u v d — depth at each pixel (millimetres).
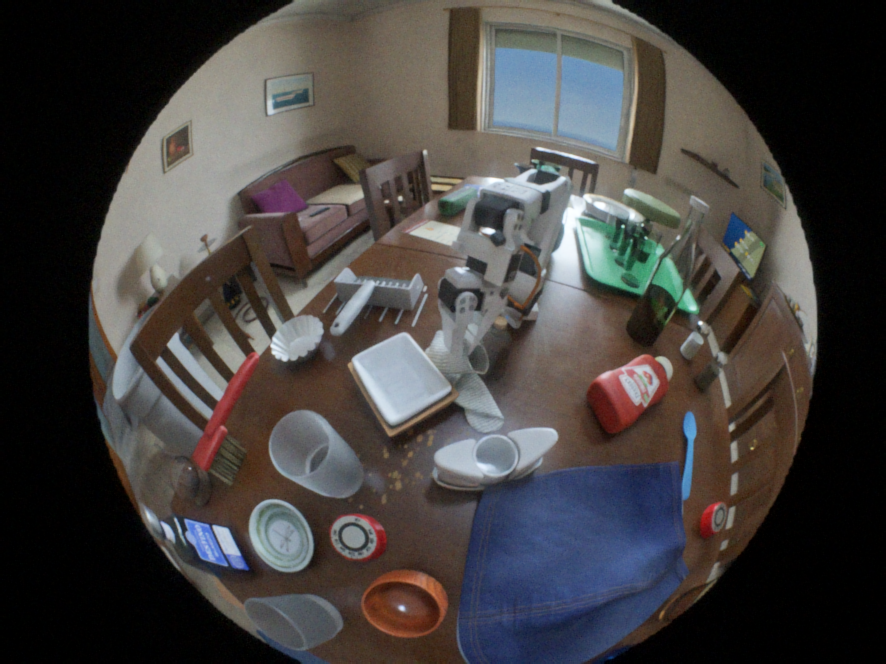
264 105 1202
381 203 850
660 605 83
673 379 358
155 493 466
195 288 350
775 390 189
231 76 622
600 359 396
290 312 605
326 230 1750
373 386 316
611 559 176
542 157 1243
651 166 1562
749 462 202
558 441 305
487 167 2347
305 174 1948
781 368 178
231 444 248
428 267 568
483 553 209
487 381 372
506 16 975
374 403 305
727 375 1150
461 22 1107
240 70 653
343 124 2220
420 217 766
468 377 366
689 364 378
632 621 84
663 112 1118
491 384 368
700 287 622
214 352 423
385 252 617
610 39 775
